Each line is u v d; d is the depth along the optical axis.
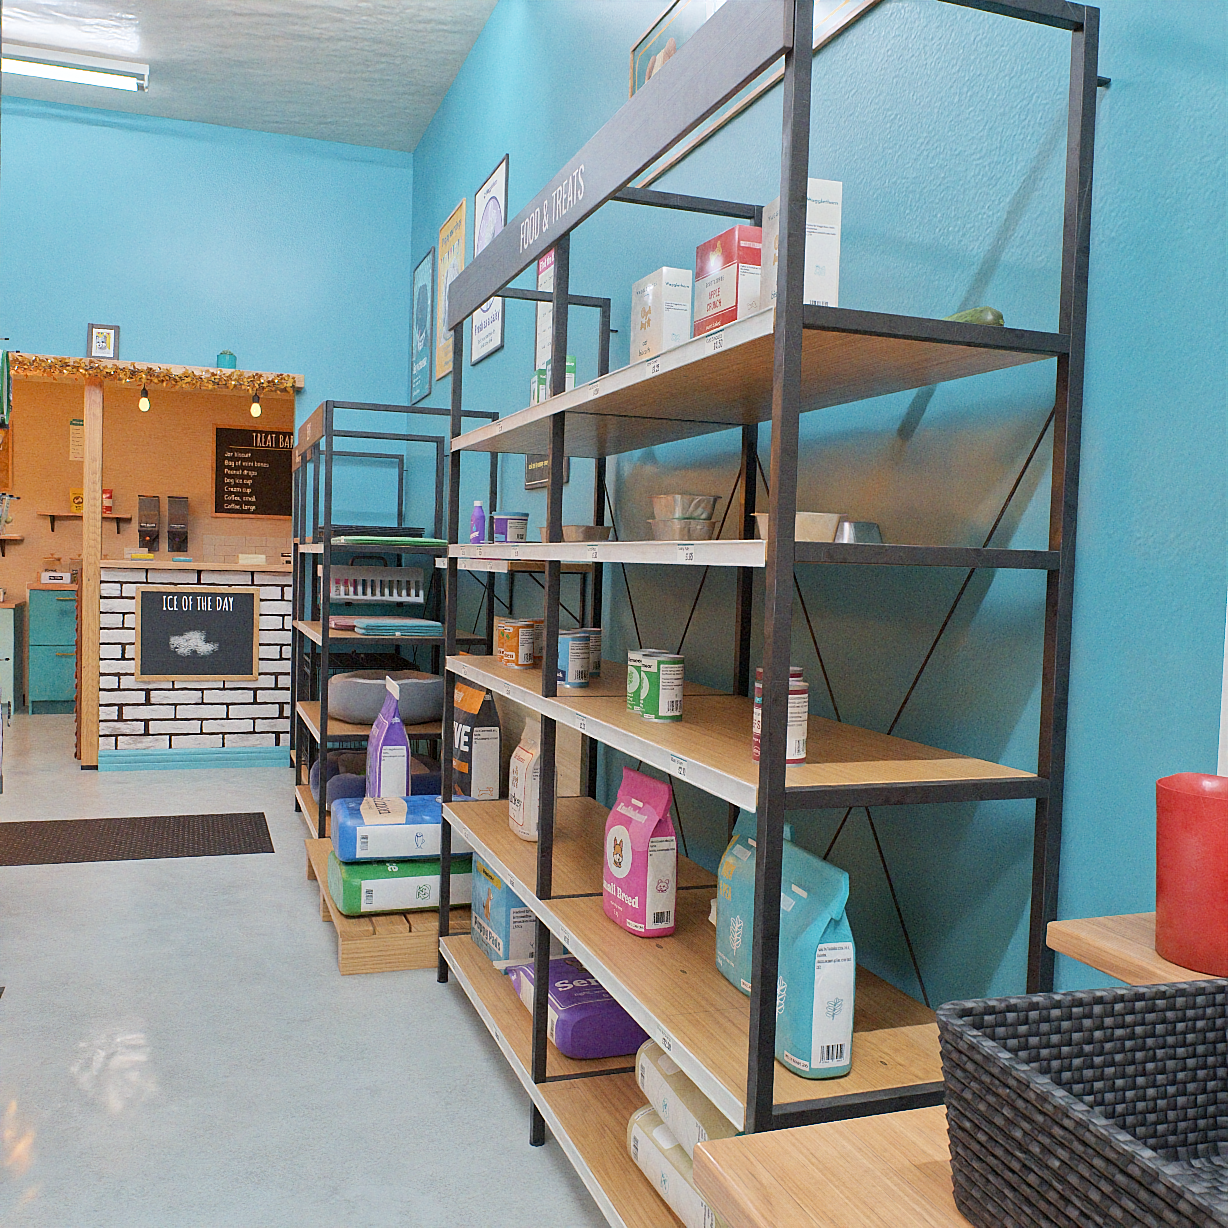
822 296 1.523
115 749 6.106
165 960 3.316
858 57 2.101
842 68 2.153
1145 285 1.459
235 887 4.058
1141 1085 0.755
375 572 5.518
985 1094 0.663
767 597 1.407
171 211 6.044
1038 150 1.648
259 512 8.906
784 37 1.355
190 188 6.068
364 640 4.324
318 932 3.605
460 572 5.164
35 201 5.830
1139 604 1.463
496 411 4.587
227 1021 2.900
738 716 2.081
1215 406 1.356
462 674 2.975
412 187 6.444
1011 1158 0.645
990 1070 0.657
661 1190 1.864
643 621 3.070
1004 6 1.455
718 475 2.643
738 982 1.830
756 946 1.423
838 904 1.509
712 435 2.676
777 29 1.369
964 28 1.810
